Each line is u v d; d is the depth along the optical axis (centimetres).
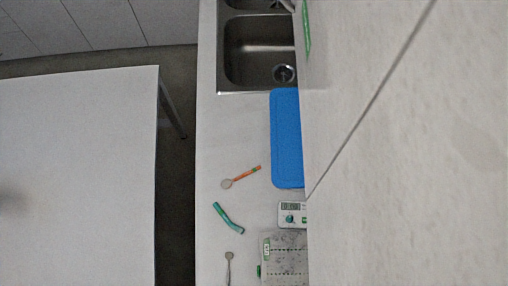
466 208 13.6
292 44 157.4
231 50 155.7
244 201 122.9
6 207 137.9
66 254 132.6
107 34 211.2
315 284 51.9
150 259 131.7
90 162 142.0
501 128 11.3
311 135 54.0
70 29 203.6
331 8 36.8
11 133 146.4
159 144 222.1
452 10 13.9
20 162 142.8
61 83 151.7
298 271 109.3
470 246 13.2
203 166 126.3
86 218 136.2
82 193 138.8
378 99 24.3
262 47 158.1
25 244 133.8
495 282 11.4
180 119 203.9
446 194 15.3
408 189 19.7
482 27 11.9
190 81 232.4
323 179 45.4
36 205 137.9
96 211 136.8
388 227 22.8
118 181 139.7
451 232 14.8
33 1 177.2
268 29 149.4
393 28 20.8
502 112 11.2
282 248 111.3
